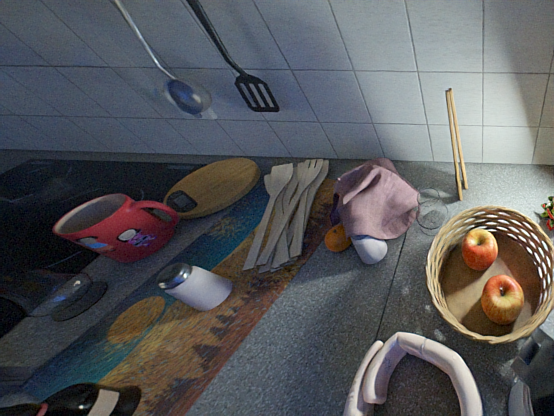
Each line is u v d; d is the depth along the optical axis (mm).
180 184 669
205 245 562
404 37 516
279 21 506
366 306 472
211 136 734
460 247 550
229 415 368
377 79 584
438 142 708
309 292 490
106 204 526
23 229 592
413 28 503
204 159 774
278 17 501
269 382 394
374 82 589
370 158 765
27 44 566
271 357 417
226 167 715
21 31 546
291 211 590
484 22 490
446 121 657
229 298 482
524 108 618
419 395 382
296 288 496
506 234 562
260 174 726
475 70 557
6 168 751
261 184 695
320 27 511
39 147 804
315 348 425
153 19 516
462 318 450
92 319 459
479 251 476
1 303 475
